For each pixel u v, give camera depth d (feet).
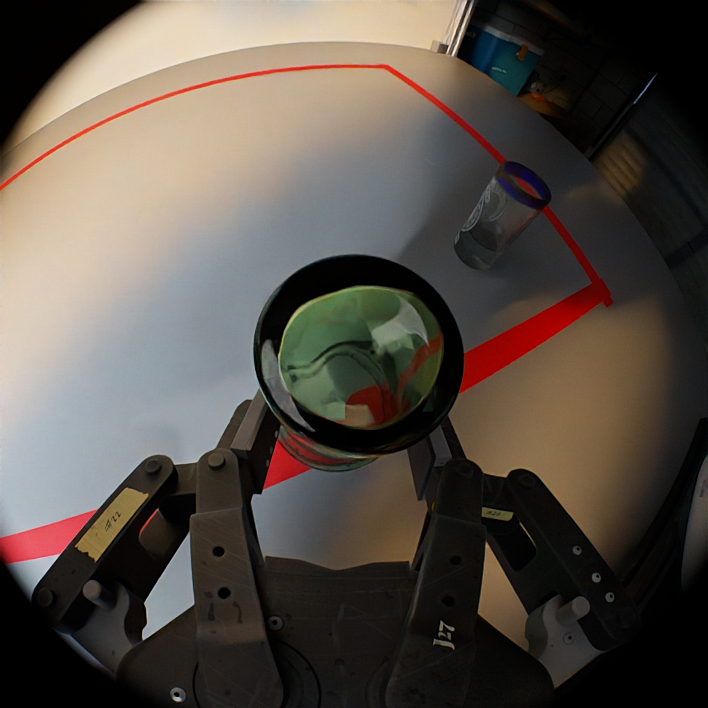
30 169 0.751
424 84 1.332
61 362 0.540
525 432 0.670
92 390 0.540
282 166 0.856
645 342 0.886
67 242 0.653
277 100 1.032
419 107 1.169
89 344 0.573
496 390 0.696
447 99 1.284
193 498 0.218
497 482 0.248
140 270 0.661
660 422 0.768
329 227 0.787
